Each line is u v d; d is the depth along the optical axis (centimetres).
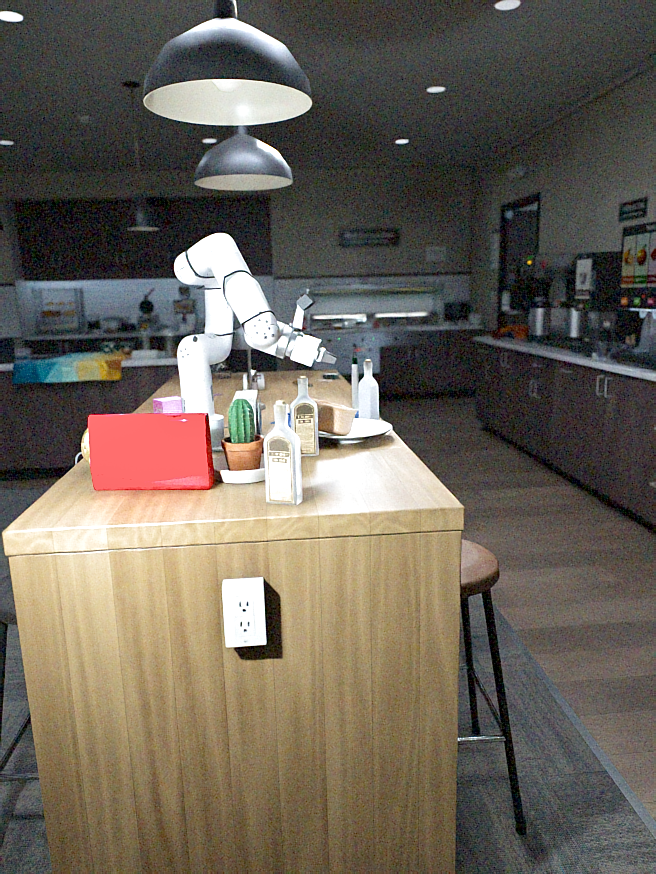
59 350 817.1
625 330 424.6
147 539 114.7
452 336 781.1
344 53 416.3
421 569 120.8
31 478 490.8
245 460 138.1
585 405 405.7
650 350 381.3
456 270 832.4
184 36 136.9
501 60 436.9
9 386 469.4
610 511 389.7
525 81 483.1
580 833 161.6
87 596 116.2
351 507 119.9
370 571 120.0
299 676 123.2
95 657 118.8
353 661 123.6
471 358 788.8
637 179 457.5
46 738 121.4
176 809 127.0
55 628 117.0
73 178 770.3
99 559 115.0
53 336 810.0
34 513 121.2
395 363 781.9
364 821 131.4
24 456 480.9
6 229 775.7
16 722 209.9
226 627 116.6
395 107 542.9
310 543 117.8
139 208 475.0
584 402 406.8
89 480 142.2
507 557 327.5
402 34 387.8
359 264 820.2
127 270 825.9
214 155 243.7
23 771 188.0
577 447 418.8
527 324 597.4
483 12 359.8
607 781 178.3
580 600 280.9
